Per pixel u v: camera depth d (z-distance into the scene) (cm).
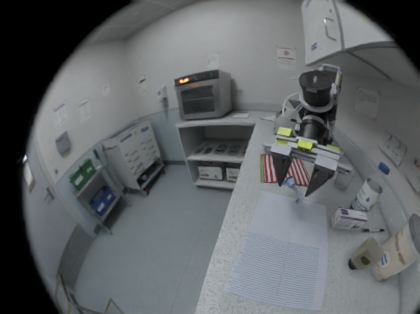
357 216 25.2
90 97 63.8
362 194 27.6
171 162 224.1
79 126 65.9
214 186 162.7
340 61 25.8
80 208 87.1
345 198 37.2
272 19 52.4
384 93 19.8
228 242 29.5
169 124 172.2
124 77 103.2
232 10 46.7
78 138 70.4
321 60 35.2
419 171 11.6
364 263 16.2
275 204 37.2
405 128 15.2
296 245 27.8
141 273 91.3
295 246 27.6
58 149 40.2
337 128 71.0
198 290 87.3
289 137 25.1
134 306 64.0
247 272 24.2
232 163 158.8
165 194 171.5
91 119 82.0
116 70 80.5
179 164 223.9
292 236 29.6
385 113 24.1
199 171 162.8
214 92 90.9
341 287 18.2
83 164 76.0
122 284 77.0
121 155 116.6
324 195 38.8
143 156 151.9
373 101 29.2
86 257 82.7
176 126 112.9
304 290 19.9
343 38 11.6
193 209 151.6
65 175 59.7
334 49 19.4
